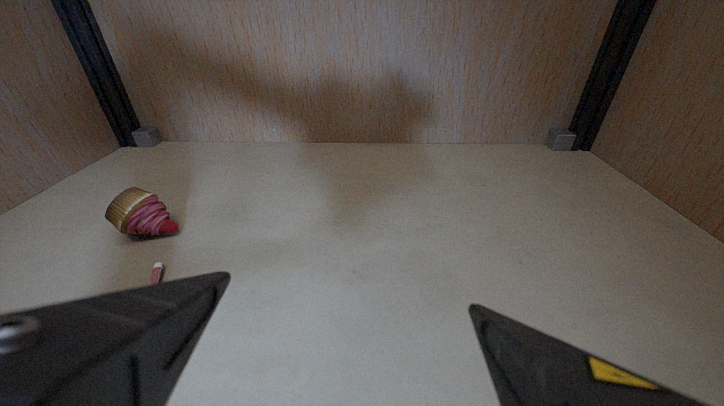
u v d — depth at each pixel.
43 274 0.371
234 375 0.267
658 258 0.383
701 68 0.438
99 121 0.651
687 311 0.318
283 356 0.282
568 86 0.625
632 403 0.052
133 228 0.402
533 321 0.310
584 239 0.415
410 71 0.623
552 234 0.425
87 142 0.624
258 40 0.604
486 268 0.372
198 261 0.387
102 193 0.532
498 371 0.079
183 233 0.436
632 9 0.516
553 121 0.666
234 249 0.406
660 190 0.497
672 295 0.335
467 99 0.649
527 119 0.666
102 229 0.445
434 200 0.502
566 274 0.362
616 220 0.451
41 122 0.537
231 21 0.588
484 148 0.678
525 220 0.453
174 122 0.707
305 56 0.616
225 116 0.693
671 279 0.354
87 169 0.611
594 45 0.582
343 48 0.605
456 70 0.618
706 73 0.431
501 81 0.626
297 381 0.263
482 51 0.597
